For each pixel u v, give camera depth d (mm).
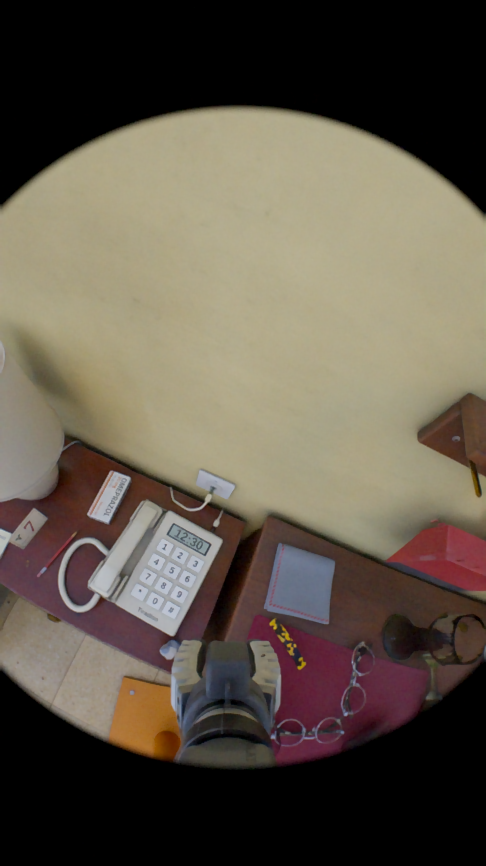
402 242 176
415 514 428
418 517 431
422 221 161
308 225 191
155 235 235
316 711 434
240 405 377
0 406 341
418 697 466
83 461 680
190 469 602
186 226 220
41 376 522
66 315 359
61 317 365
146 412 481
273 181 175
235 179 182
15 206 244
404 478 371
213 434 459
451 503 374
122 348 372
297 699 440
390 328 227
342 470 408
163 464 635
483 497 339
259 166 170
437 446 285
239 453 476
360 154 144
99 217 236
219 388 365
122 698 972
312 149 152
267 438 413
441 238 164
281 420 370
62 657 1003
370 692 463
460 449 276
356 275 206
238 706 135
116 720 921
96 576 524
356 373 275
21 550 554
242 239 215
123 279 284
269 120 144
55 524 597
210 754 95
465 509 372
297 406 340
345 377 283
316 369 288
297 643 488
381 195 159
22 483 435
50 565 555
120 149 182
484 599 609
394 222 169
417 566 412
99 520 612
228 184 186
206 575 617
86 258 277
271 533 583
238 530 682
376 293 210
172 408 442
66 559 559
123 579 543
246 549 749
